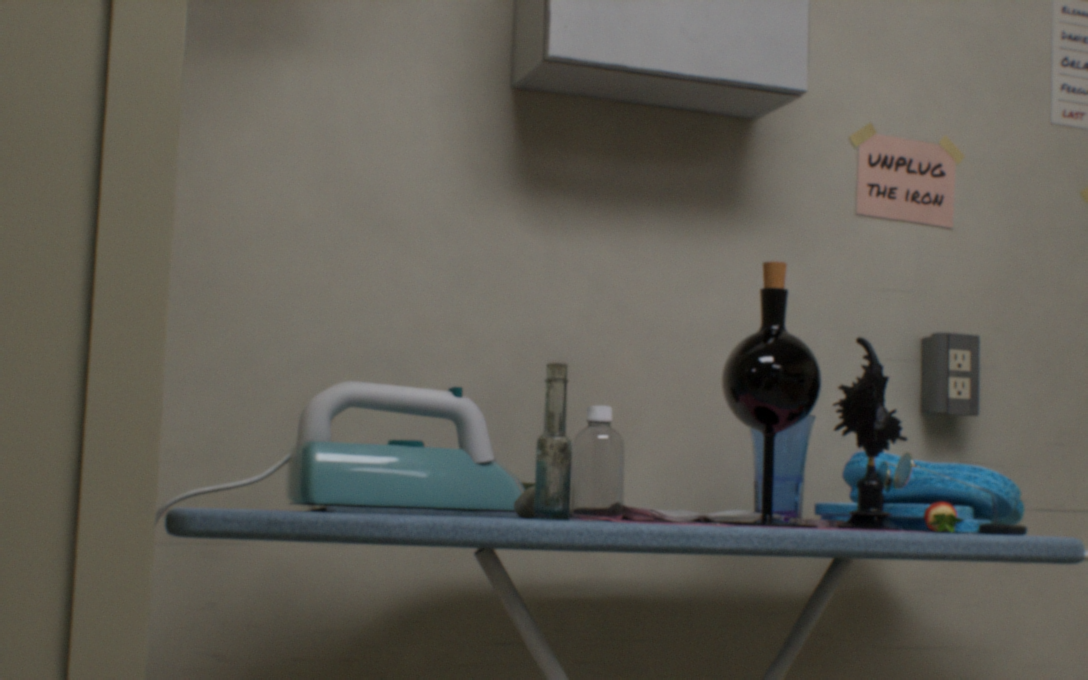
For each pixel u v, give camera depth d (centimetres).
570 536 150.7
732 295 204.9
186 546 178.5
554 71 188.5
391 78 191.6
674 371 201.1
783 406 164.4
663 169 203.1
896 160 215.1
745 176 207.1
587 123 200.0
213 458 180.4
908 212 215.0
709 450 201.8
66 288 122.2
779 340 166.1
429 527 150.2
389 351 188.6
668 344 201.2
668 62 187.9
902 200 214.8
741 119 207.6
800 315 208.1
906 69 217.1
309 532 150.7
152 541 122.0
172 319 180.2
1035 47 224.8
